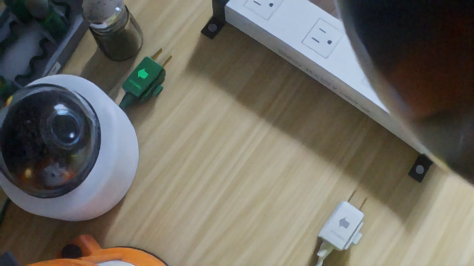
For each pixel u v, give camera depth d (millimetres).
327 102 405
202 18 423
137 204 378
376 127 400
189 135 394
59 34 400
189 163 388
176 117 398
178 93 404
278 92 406
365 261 370
